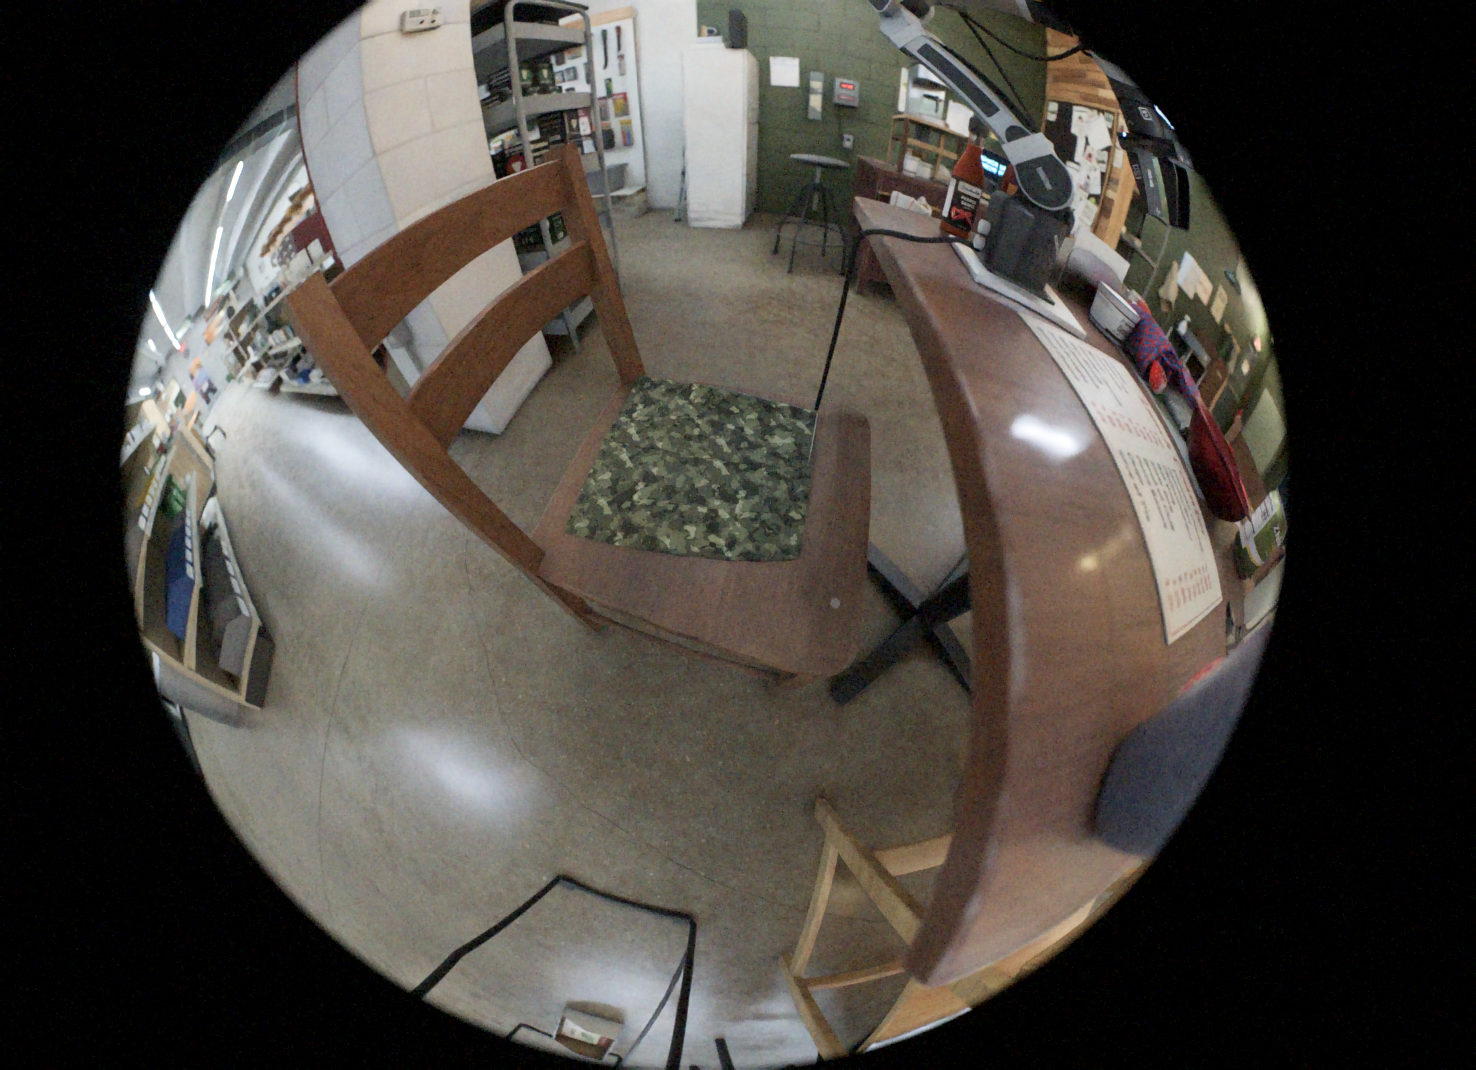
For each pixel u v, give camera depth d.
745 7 0.965
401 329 0.770
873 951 0.248
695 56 1.188
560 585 0.411
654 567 0.417
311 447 1.234
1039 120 0.847
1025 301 0.220
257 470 1.188
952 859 0.056
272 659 0.578
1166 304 1.096
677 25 1.183
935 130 0.923
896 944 0.246
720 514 0.452
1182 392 0.139
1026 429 0.134
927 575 0.842
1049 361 0.173
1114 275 0.210
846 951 0.269
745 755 0.633
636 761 0.627
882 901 0.192
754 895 0.424
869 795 0.550
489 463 1.092
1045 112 0.716
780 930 0.350
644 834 0.525
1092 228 0.896
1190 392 0.125
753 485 0.475
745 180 1.964
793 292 1.673
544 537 0.439
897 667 0.718
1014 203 0.180
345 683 0.629
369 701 0.618
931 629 0.707
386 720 0.598
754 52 1.359
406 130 0.350
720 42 1.114
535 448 1.120
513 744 0.627
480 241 0.264
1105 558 0.092
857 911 0.356
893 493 0.990
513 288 0.320
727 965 0.280
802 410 0.543
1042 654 0.077
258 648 0.514
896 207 0.395
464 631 0.779
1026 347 0.179
